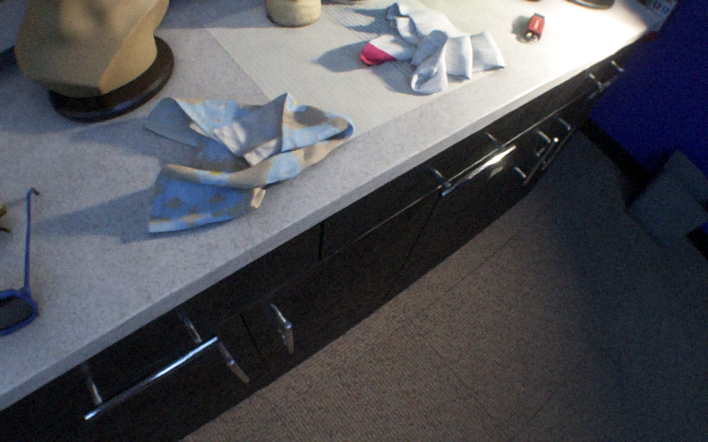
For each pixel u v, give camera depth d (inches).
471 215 39.37
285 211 14.71
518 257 55.86
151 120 15.99
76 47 13.68
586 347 49.37
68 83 14.16
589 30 25.54
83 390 14.92
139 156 15.35
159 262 13.12
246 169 14.43
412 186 21.71
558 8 26.63
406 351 47.39
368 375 45.45
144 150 15.53
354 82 18.80
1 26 15.51
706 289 56.25
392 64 19.87
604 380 46.98
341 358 46.21
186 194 14.45
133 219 13.85
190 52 19.06
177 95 17.34
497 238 57.19
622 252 58.34
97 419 18.36
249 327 22.37
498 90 19.84
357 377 45.20
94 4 13.15
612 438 42.78
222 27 20.39
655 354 49.38
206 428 40.19
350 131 16.54
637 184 66.58
